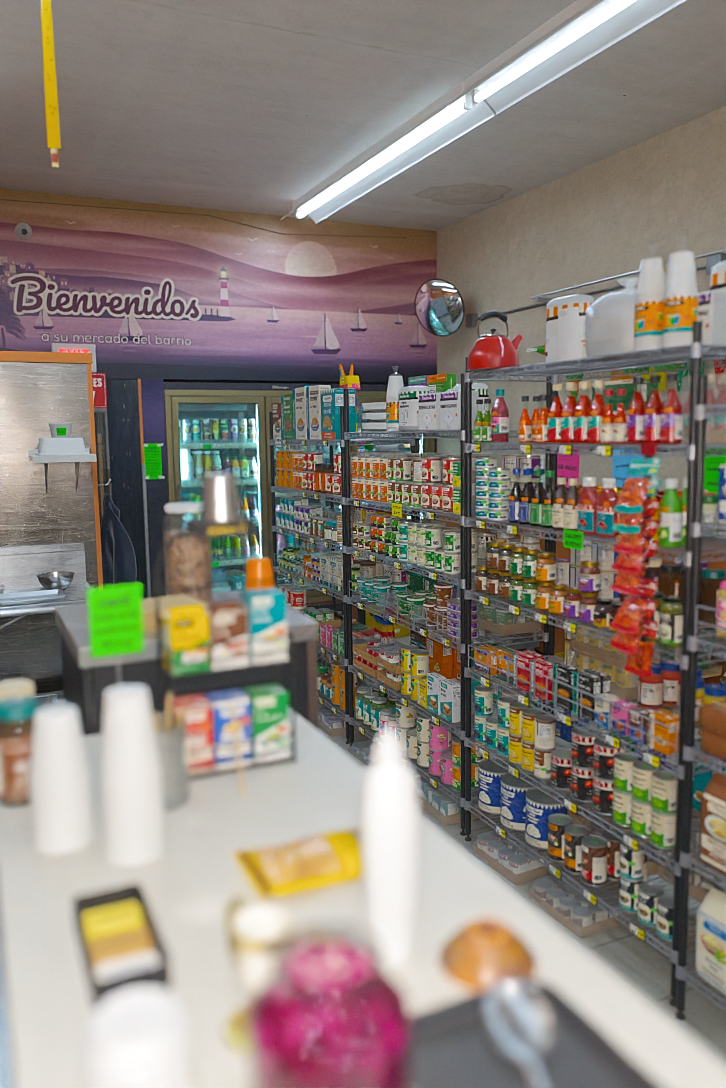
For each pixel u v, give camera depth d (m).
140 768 1.282
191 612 1.584
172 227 6.448
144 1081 0.789
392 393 4.099
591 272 5.632
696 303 2.450
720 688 2.755
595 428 2.779
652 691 3.002
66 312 6.200
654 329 2.535
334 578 4.907
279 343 6.896
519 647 6.315
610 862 2.993
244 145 5.118
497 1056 0.882
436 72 4.114
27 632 4.807
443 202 6.455
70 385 4.762
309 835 1.377
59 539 4.825
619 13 3.396
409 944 1.038
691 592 2.392
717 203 4.677
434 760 3.949
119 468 7.538
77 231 6.172
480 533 4.184
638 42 3.823
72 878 1.254
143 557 6.774
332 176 5.703
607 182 5.441
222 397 6.748
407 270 7.302
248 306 6.757
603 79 4.223
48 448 4.543
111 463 7.927
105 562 4.935
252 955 0.891
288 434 5.410
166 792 1.468
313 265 6.946
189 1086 0.842
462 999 0.942
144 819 1.292
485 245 6.721
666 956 2.855
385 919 1.022
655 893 2.706
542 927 1.114
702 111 4.669
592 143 5.167
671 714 2.627
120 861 1.291
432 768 3.962
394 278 7.259
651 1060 0.877
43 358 4.677
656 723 2.627
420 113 4.609
